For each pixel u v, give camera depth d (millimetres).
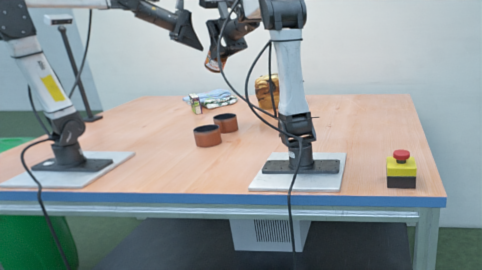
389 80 1779
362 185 867
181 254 1551
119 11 1751
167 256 1541
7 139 1521
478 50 1688
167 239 1654
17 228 1414
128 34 1793
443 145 1892
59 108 912
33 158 1081
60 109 909
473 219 2058
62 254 924
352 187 859
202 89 1877
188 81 1866
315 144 1127
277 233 1513
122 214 907
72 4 891
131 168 994
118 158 1035
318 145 1118
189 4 1711
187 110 1537
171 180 919
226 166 990
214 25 1104
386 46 1715
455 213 2052
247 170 962
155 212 896
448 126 1849
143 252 1570
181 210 897
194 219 1803
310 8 1674
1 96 4757
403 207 837
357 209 849
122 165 1015
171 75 1860
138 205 892
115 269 1472
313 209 858
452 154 1909
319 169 908
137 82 1891
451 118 1830
